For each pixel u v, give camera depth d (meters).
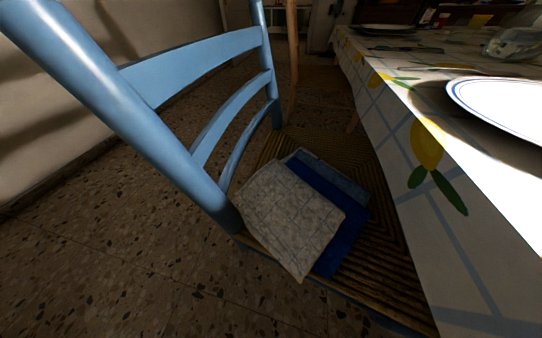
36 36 0.084
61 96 0.764
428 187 0.184
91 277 0.518
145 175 0.827
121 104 0.118
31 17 0.081
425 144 0.201
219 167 0.861
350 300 0.396
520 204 0.127
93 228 0.632
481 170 0.153
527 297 0.102
